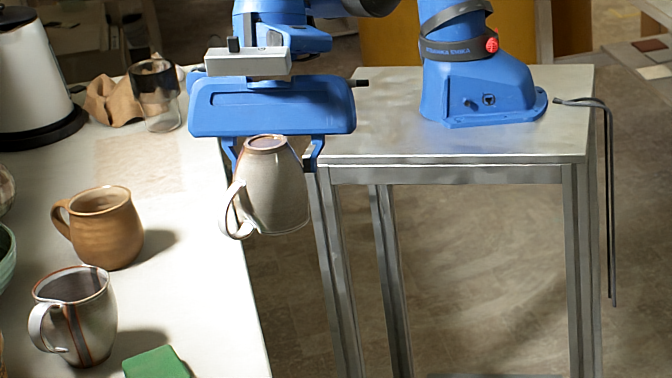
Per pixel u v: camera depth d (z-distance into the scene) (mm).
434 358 2792
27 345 1363
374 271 3183
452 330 2900
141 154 1855
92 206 1541
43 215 1672
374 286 3110
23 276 1513
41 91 1884
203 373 1296
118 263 1509
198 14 5419
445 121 1819
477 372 2733
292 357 2822
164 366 1265
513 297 3030
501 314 2958
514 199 3544
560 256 3215
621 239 3288
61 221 1542
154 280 1489
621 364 2738
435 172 1743
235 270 1504
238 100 1319
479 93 1819
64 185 1761
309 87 1318
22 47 1846
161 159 1833
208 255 1543
